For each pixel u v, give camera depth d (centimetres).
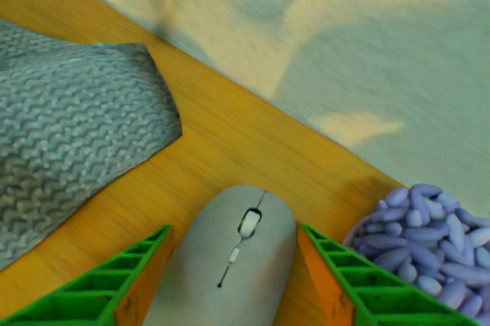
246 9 21.1
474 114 16.7
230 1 21.4
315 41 19.5
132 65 20.7
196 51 26.7
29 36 21.7
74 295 9.6
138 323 10.8
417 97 18.0
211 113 23.3
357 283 11.6
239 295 14.3
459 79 16.1
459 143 18.2
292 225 17.7
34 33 22.2
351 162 22.4
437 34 15.4
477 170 18.6
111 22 27.9
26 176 15.2
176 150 21.1
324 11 18.0
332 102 21.7
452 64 15.9
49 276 15.8
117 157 18.0
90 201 18.3
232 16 22.1
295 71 21.9
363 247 14.3
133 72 20.4
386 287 10.2
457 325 8.5
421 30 15.7
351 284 11.6
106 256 16.7
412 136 19.7
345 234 19.2
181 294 14.1
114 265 12.3
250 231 16.5
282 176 21.0
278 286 15.5
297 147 22.6
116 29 27.4
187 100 23.8
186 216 18.5
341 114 21.9
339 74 20.0
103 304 9.6
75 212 17.8
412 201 14.9
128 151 18.4
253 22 21.4
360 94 20.0
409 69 17.3
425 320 8.5
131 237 17.4
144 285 11.5
